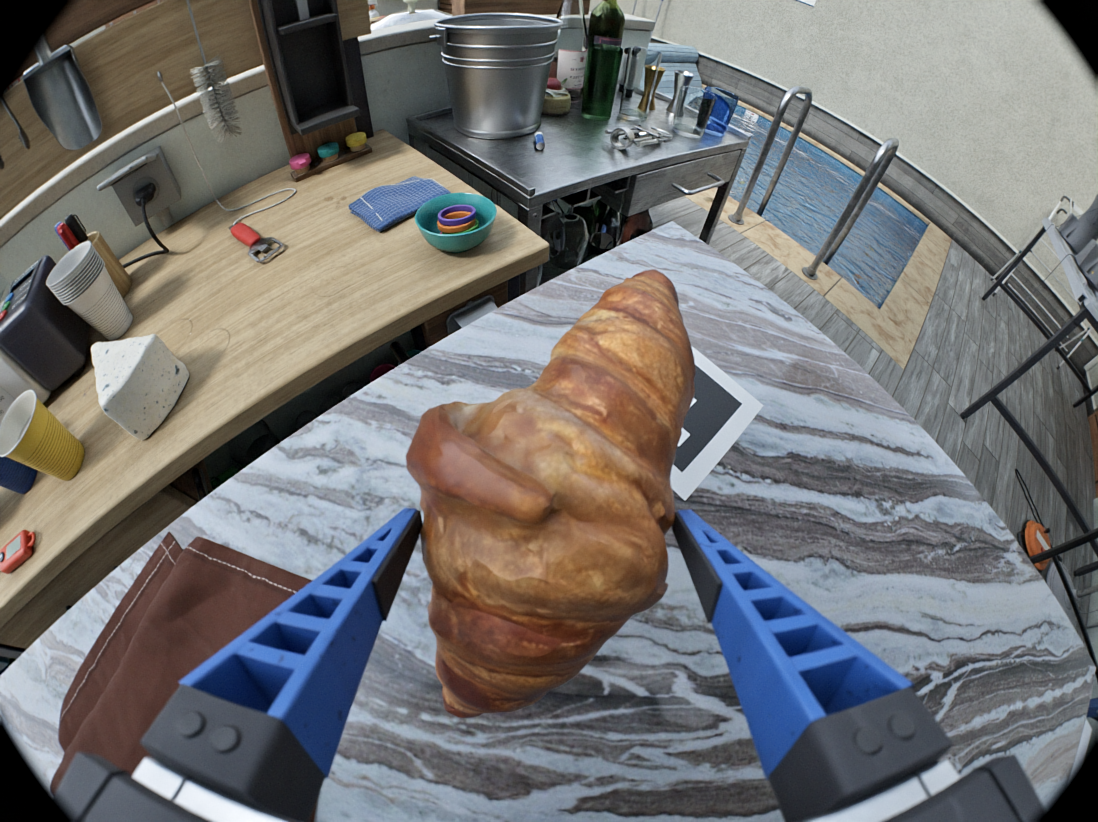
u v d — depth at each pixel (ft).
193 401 1.022
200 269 1.342
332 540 0.564
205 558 0.496
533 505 0.234
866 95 8.191
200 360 1.103
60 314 0.880
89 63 0.628
